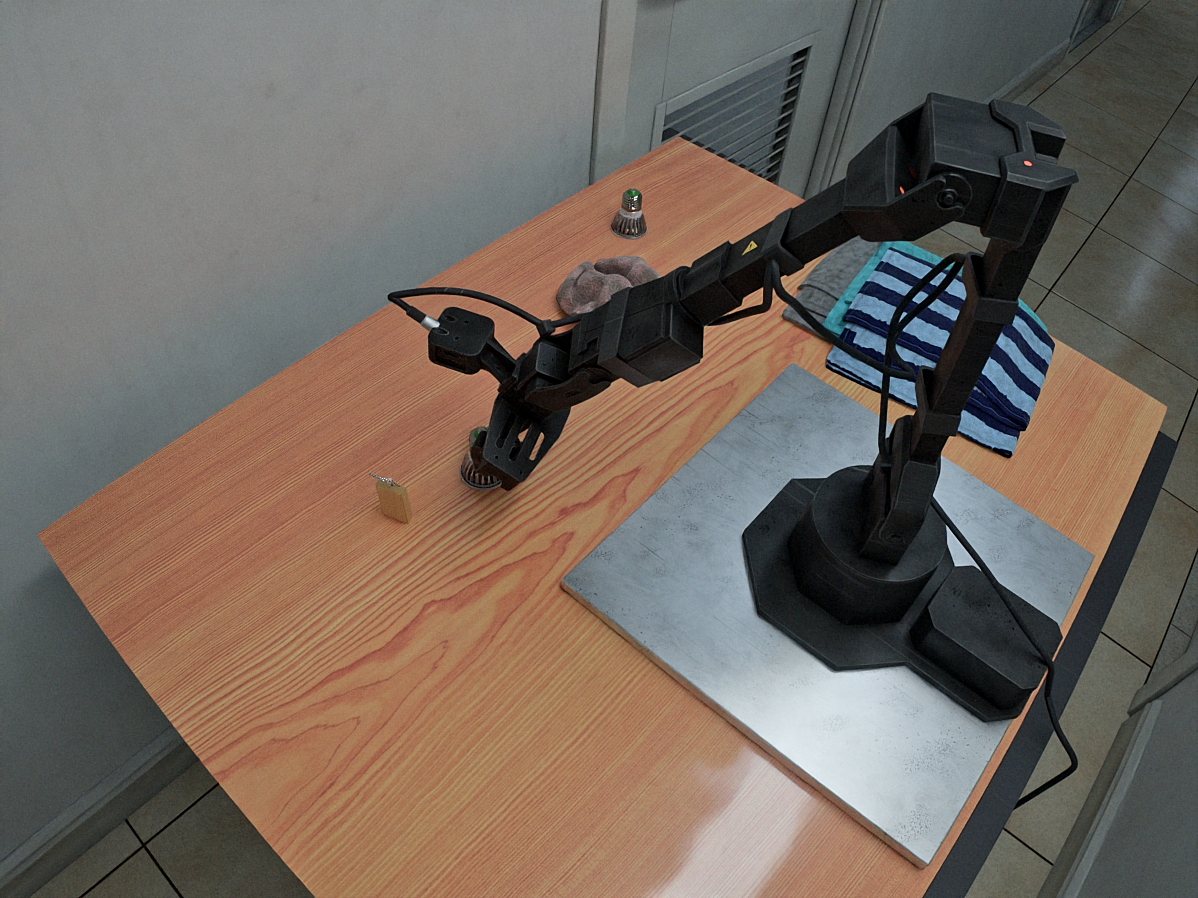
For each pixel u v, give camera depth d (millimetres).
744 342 984
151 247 799
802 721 671
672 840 618
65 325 767
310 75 830
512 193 1207
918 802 630
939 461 616
